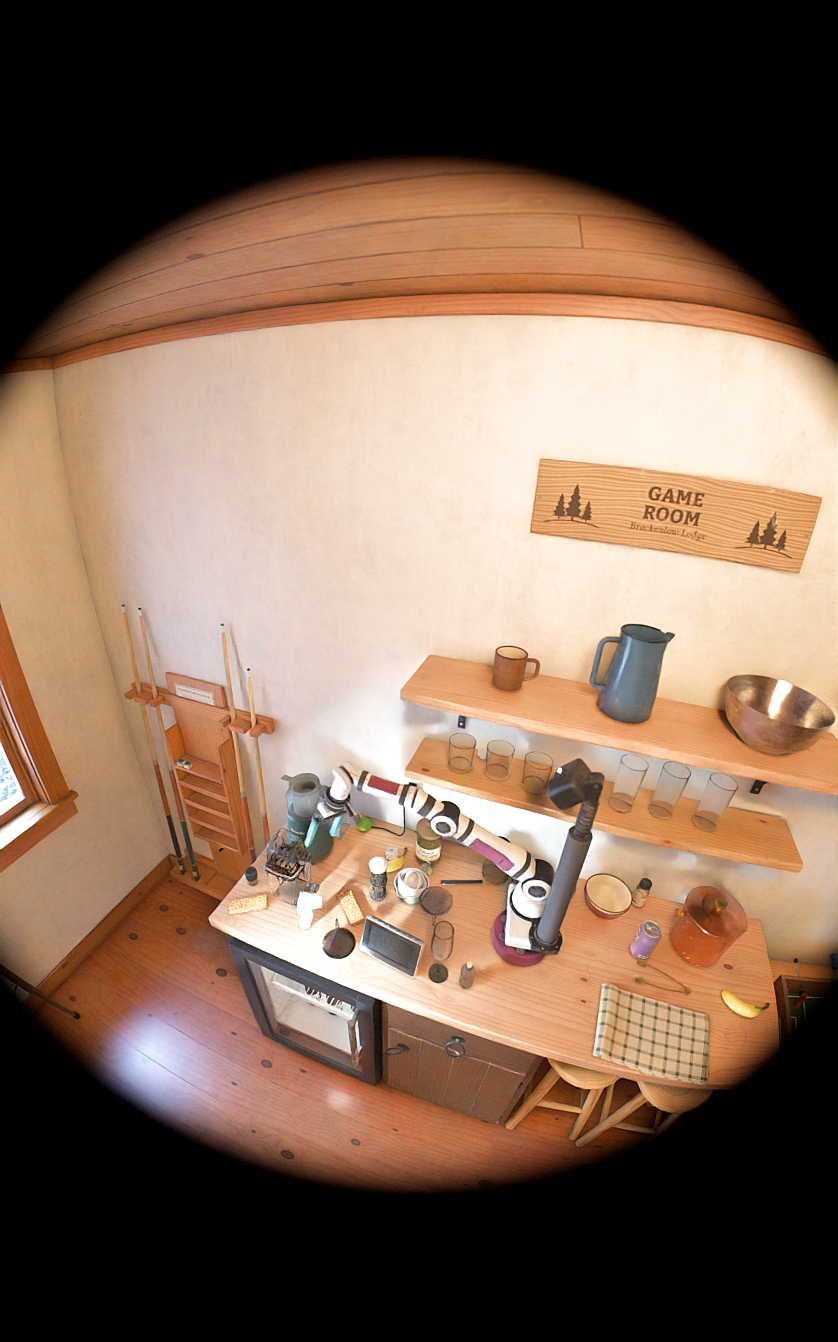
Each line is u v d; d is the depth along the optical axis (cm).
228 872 227.3
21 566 145.1
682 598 104.6
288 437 119.9
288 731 168.6
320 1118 148.6
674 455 92.6
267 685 162.1
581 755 131.7
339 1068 155.5
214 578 149.3
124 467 142.5
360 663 144.1
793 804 115.5
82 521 159.8
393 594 129.8
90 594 174.7
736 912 118.1
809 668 100.4
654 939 119.1
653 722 104.6
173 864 247.6
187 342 116.7
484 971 121.6
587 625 115.1
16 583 144.6
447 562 120.4
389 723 150.7
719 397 84.8
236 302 98.3
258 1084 157.6
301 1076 162.4
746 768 90.5
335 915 135.4
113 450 141.0
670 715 107.8
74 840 184.9
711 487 91.1
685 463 92.5
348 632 140.6
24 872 161.9
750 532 92.0
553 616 117.1
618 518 100.4
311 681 154.3
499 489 108.2
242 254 69.0
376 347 102.8
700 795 124.2
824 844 116.7
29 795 168.4
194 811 205.9
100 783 195.0
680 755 94.6
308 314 102.5
